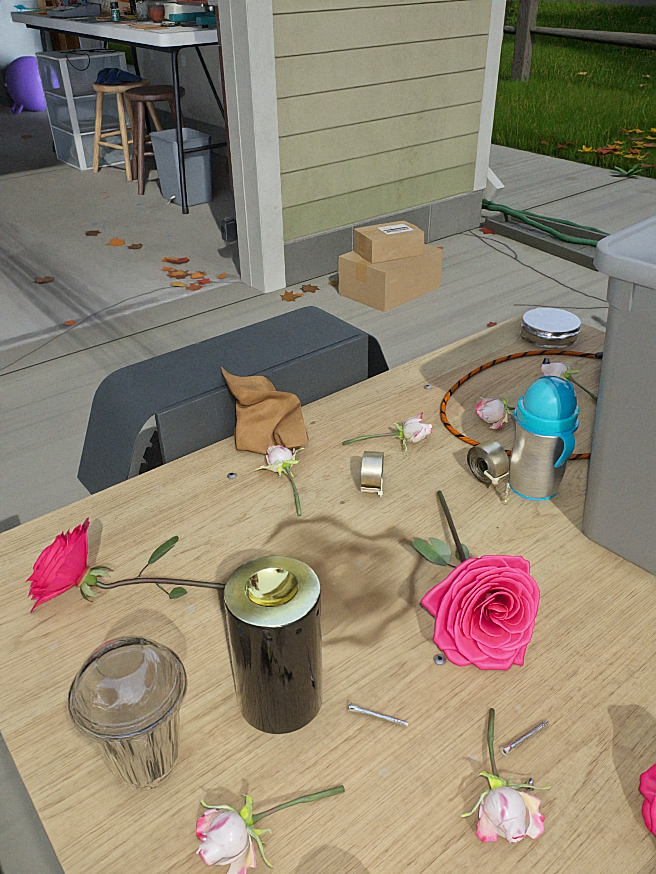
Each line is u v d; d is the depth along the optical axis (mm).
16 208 3450
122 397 1089
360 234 2412
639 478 821
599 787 655
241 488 1026
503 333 1420
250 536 942
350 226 2668
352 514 975
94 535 949
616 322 756
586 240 2866
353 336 1226
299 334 1234
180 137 3196
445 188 2882
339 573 884
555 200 3419
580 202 3386
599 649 783
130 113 3963
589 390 1234
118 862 608
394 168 2671
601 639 794
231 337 1229
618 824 627
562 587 859
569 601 840
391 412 1187
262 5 2088
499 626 757
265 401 1090
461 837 621
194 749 693
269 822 634
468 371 1296
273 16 2126
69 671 770
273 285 2558
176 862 607
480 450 1000
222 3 2139
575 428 931
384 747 691
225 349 1192
